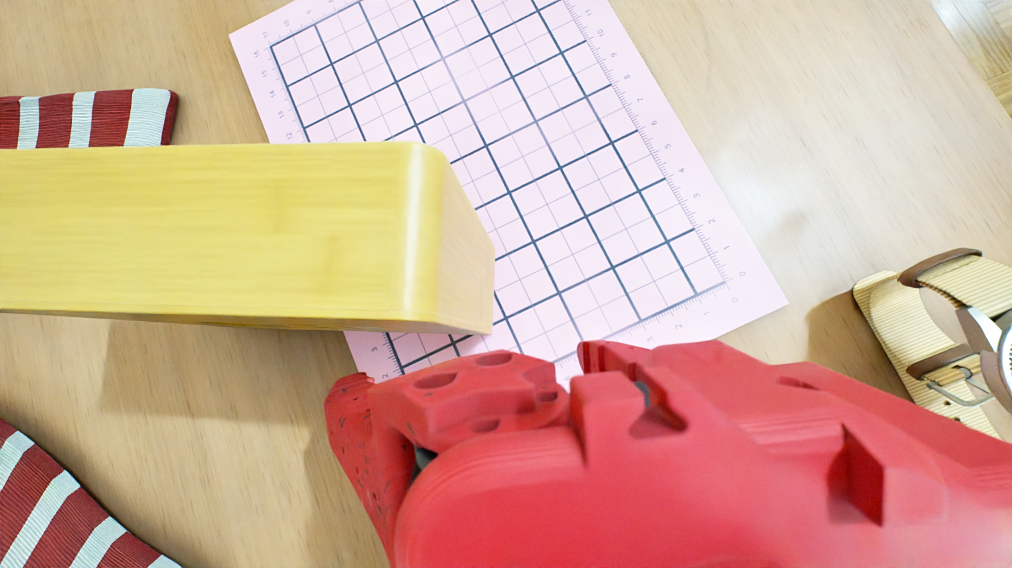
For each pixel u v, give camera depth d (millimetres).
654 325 175
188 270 88
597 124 191
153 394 198
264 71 214
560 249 184
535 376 56
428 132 199
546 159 191
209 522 186
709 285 175
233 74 219
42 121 209
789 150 182
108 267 90
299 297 85
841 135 181
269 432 189
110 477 194
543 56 198
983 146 174
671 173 184
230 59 220
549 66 197
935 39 182
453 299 103
